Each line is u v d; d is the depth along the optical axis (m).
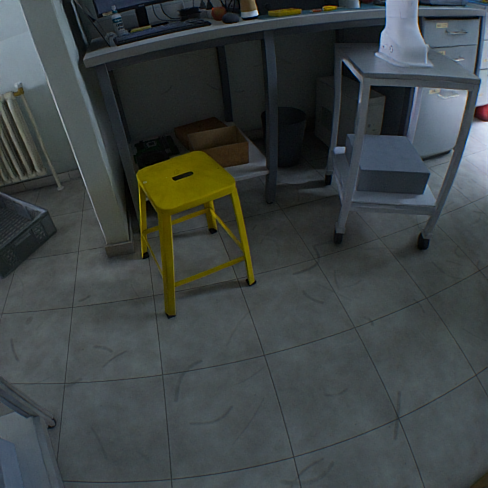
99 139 1.122
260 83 1.651
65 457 0.705
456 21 0.717
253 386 0.733
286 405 0.648
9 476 0.526
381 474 0.376
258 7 0.968
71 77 0.954
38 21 0.856
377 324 0.707
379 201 0.853
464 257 0.689
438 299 0.647
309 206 1.239
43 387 0.927
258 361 0.791
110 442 0.720
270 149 1.180
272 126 1.123
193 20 1.062
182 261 1.236
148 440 0.698
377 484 0.361
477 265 0.633
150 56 1.018
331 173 1.256
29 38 1.584
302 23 0.852
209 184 0.869
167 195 0.886
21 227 1.781
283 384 0.702
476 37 0.722
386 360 0.607
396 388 0.529
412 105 0.988
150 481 0.596
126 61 1.033
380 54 0.727
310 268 0.988
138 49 0.960
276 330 0.852
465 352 0.470
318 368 0.694
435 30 0.770
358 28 1.210
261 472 0.526
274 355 0.787
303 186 1.357
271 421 0.629
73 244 1.528
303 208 1.243
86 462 0.681
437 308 0.628
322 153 1.515
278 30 0.922
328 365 0.687
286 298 0.931
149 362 0.912
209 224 1.305
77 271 1.364
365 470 0.407
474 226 0.746
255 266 1.092
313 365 0.708
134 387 0.853
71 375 0.944
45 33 0.876
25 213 1.803
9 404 0.652
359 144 0.783
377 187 0.880
